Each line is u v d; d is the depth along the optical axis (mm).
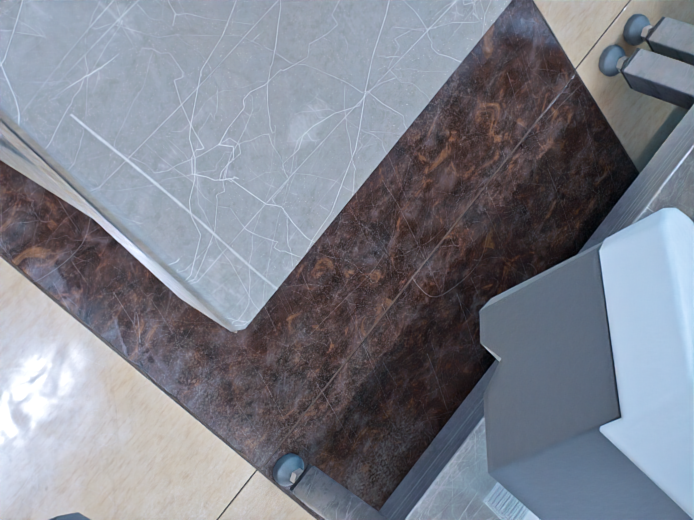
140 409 1660
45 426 1587
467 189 1869
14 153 583
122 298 1591
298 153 525
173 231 503
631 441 89
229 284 527
